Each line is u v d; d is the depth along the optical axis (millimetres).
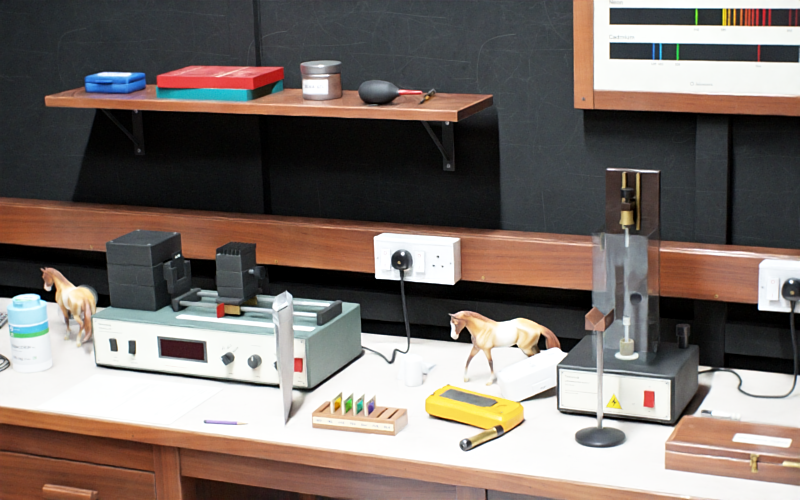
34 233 3625
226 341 3074
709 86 2952
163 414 2938
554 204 3180
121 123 3555
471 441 2709
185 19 3421
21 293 3794
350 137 3329
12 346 3209
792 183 2974
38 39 3591
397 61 3242
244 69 3291
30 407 3007
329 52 3300
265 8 3335
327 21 3284
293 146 3391
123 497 2986
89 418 2939
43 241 3620
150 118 3521
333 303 3122
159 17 3446
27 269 3736
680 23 2945
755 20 2888
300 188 3409
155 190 3563
